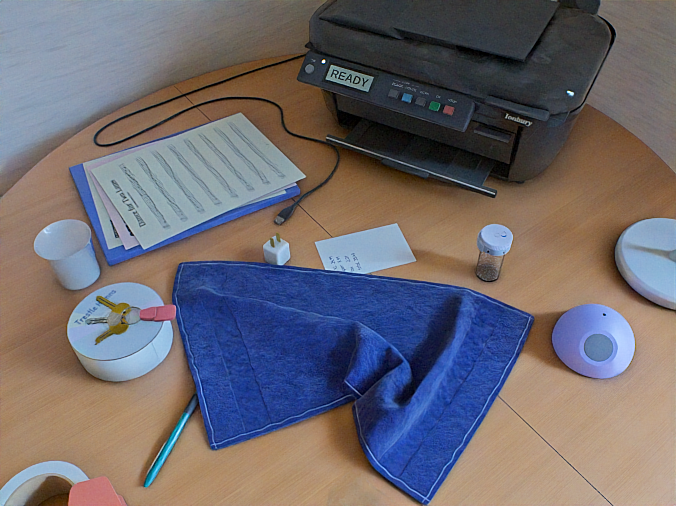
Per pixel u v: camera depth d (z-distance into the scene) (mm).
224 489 690
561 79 862
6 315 852
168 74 1238
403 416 703
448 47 917
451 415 743
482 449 719
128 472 704
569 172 1040
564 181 1026
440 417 742
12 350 814
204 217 949
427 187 1018
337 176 1038
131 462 712
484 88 886
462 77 892
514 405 756
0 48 1017
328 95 1050
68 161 1069
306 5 1344
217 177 1011
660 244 899
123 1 1096
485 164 1012
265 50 1348
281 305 855
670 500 678
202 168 1025
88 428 740
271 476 700
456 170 1003
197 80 1232
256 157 1047
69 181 1035
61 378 785
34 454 718
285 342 808
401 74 938
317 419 746
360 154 1075
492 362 792
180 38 1207
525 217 970
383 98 949
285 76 1239
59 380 783
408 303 855
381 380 741
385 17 957
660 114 1289
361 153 1040
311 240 941
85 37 1092
